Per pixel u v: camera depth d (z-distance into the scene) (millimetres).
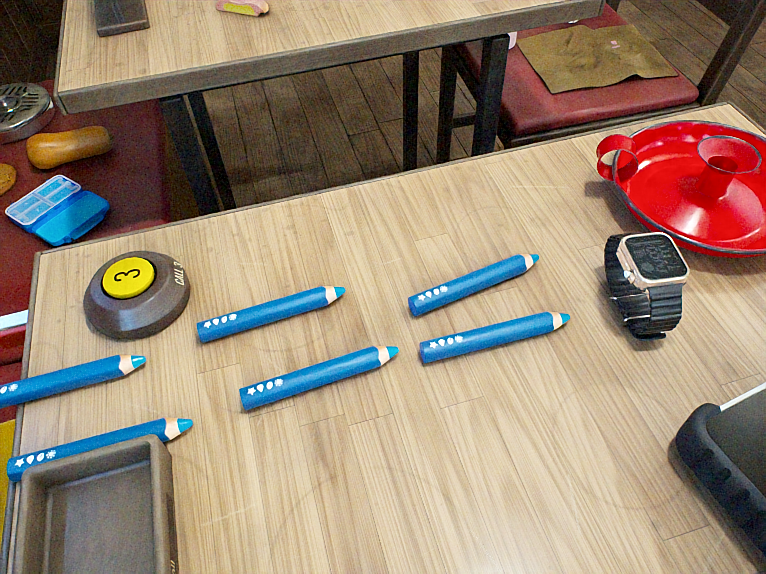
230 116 1822
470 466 380
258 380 426
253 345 445
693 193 511
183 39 738
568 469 377
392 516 362
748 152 490
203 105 1230
